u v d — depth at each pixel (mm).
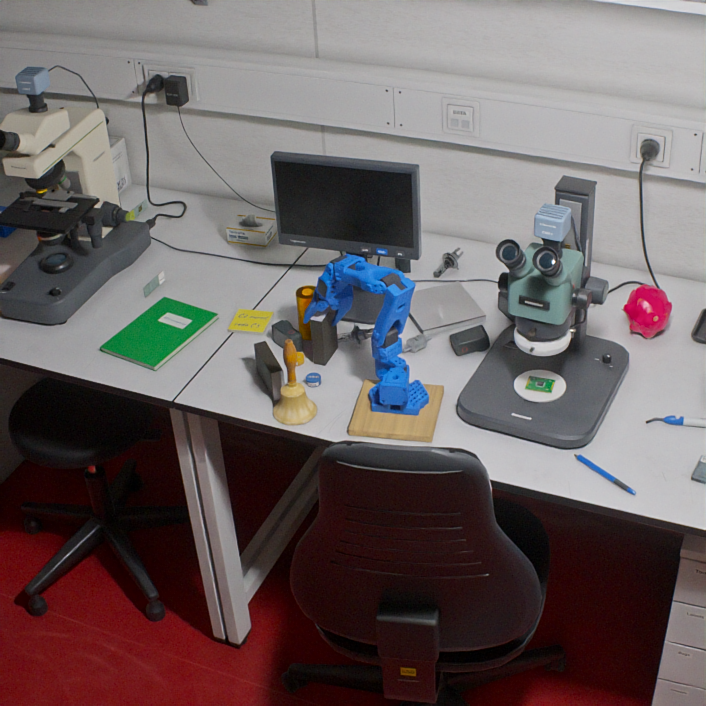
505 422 2083
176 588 2856
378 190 2275
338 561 1910
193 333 2396
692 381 2195
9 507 3124
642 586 2771
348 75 2469
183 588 2855
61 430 2618
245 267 2617
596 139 2313
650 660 2586
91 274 2519
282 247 2679
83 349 2393
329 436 2127
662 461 2018
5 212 2471
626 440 2069
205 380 2284
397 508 1747
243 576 2716
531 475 2011
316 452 3032
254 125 2734
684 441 2057
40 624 2774
